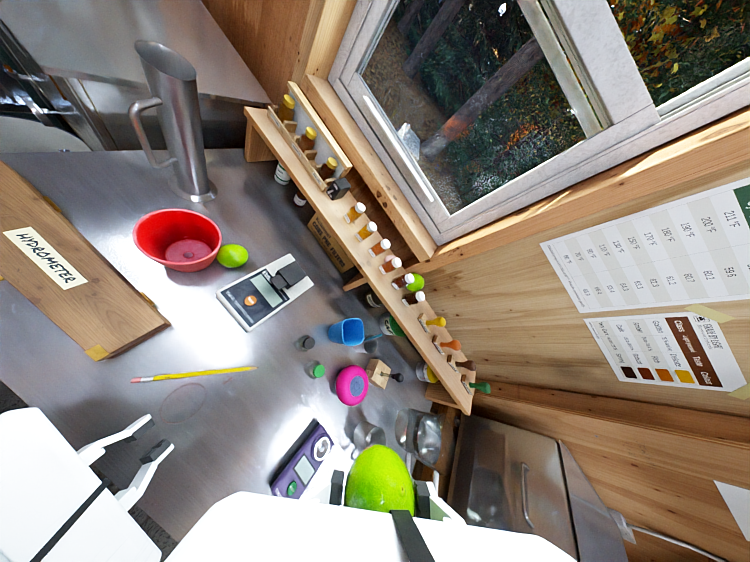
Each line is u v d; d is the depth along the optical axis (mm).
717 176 259
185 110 262
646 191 249
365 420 470
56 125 675
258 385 364
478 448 550
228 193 458
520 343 562
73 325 235
